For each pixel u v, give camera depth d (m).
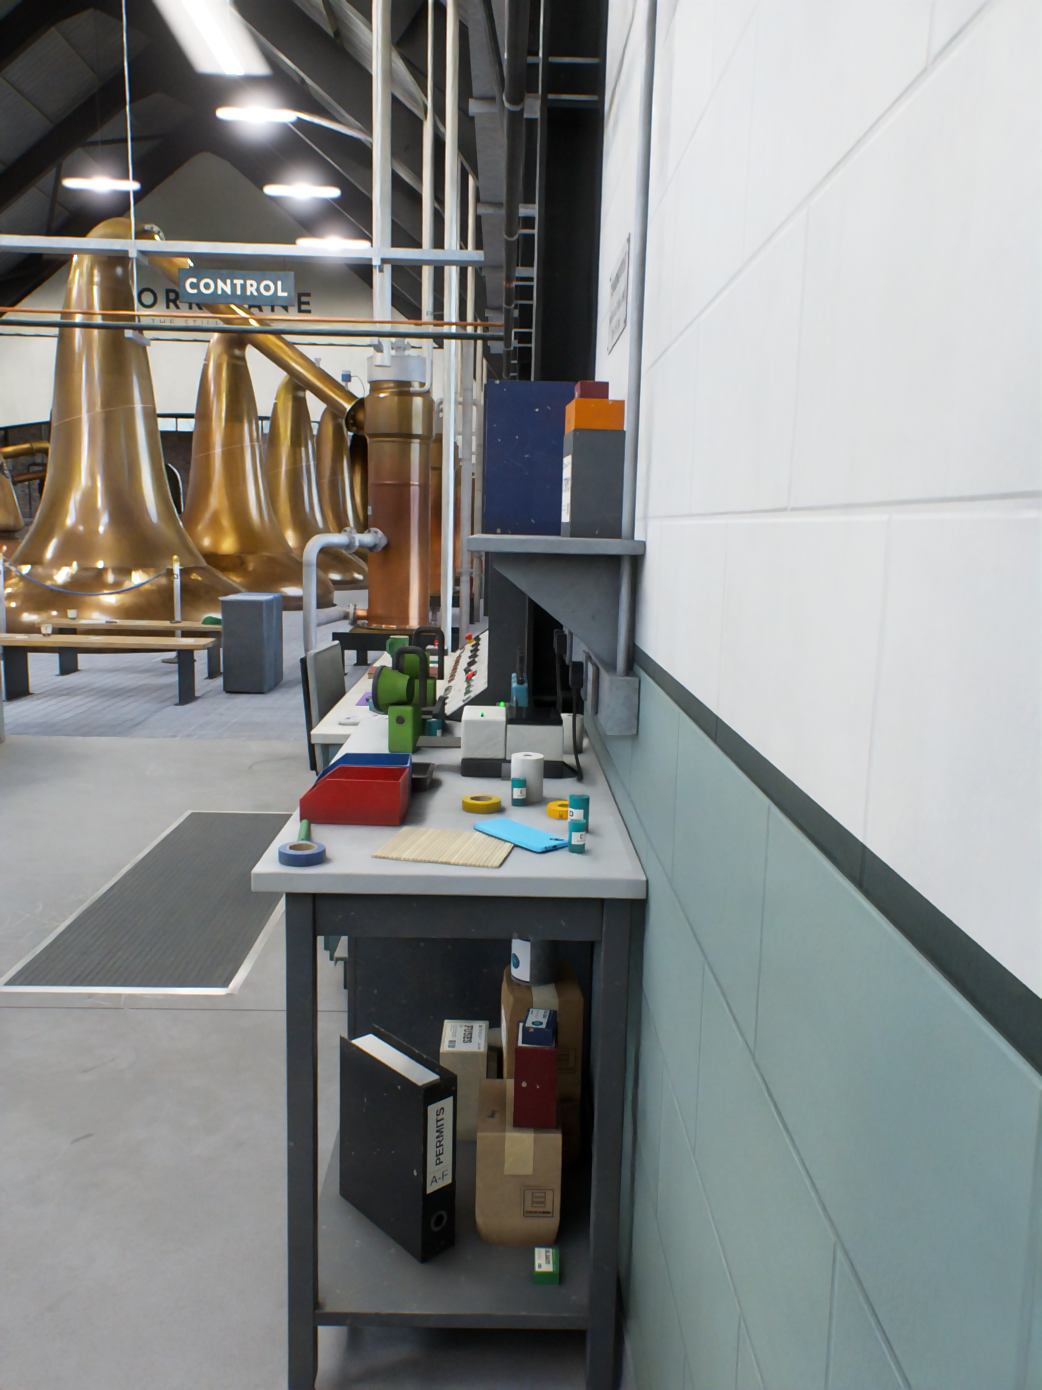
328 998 3.132
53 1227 2.111
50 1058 2.759
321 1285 1.729
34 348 29.619
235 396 16.919
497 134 4.059
